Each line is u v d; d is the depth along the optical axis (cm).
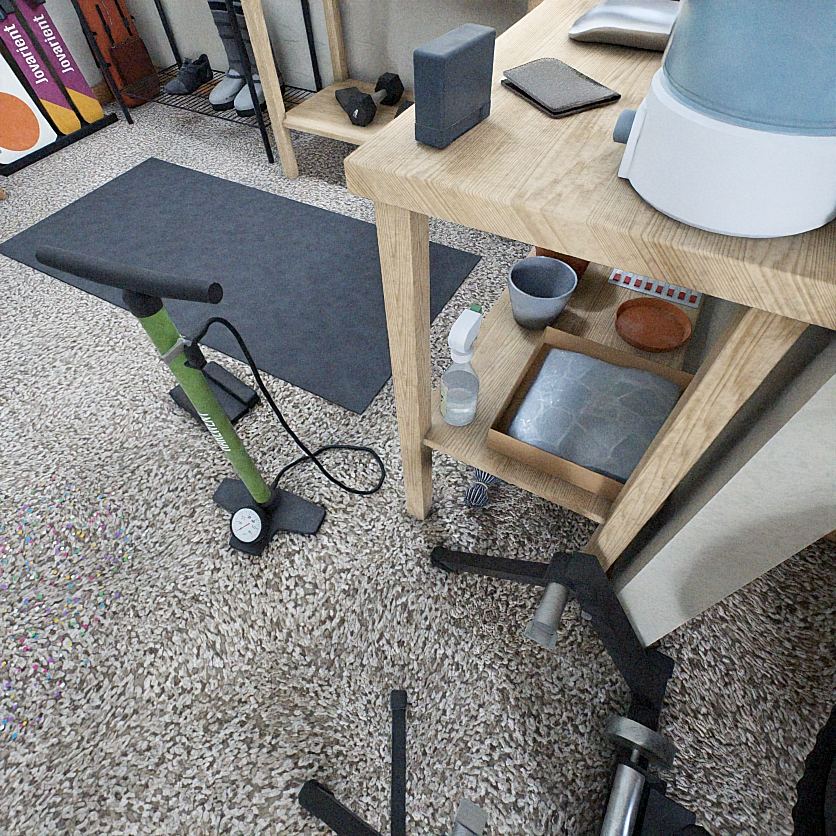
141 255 172.8
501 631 96.0
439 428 86.4
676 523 62.9
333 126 181.3
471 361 95.7
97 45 213.3
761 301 37.4
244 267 167.0
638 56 60.6
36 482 119.2
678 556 63.9
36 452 124.4
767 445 44.3
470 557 94.1
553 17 70.4
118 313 155.4
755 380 44.5
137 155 218.7
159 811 80.9
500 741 85.3
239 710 89.2
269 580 103.2
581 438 82.7
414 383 72.1
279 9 204.6
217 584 103.1
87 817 80.7
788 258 36.2
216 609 100.0
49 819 80.7
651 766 82.6
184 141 225.6
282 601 100.6
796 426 41.4
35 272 169.4
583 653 93.2
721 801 79.7
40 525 112.3
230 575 104.1
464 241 173.2
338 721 87.8
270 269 165.9
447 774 82.8
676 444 55.0
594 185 43.0
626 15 63.5
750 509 51.2
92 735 87.6
